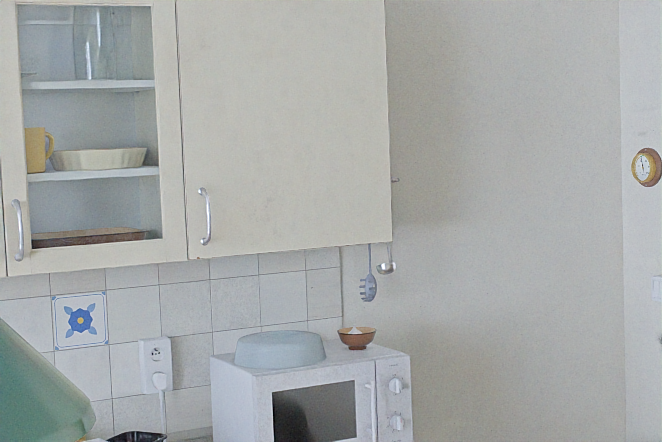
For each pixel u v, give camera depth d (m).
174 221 2.920
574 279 3.926
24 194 2.749
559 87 3.851
